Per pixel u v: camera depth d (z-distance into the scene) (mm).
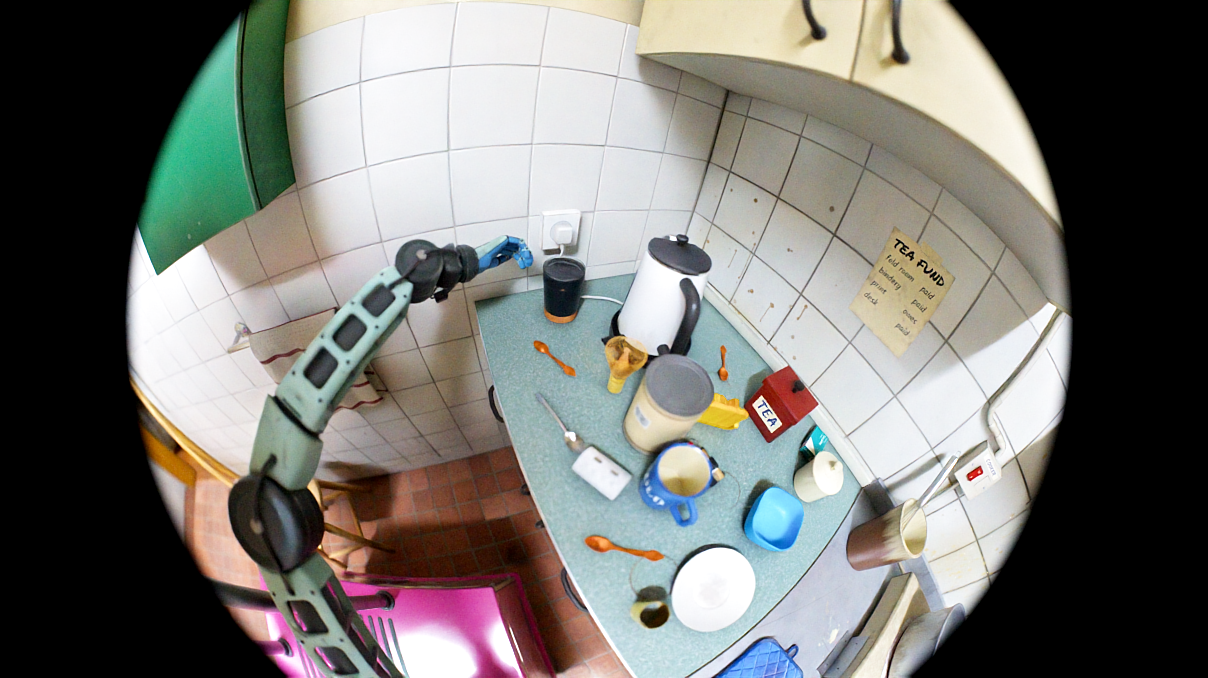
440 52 260
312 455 188
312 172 267
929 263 243
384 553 689
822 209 422
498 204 508
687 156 612
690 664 170
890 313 332
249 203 148
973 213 138
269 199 187
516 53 317
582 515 345
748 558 298
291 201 268
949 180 139
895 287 316
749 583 256
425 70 272
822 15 104
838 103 207
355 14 129
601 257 724
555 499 357
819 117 338
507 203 516
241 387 345
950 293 212
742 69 273
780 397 426
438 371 723
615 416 476
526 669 267
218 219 115
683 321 423
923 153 146
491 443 1141
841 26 96
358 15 134
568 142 480
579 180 550
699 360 599
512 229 560
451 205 462
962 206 155
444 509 931
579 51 352
